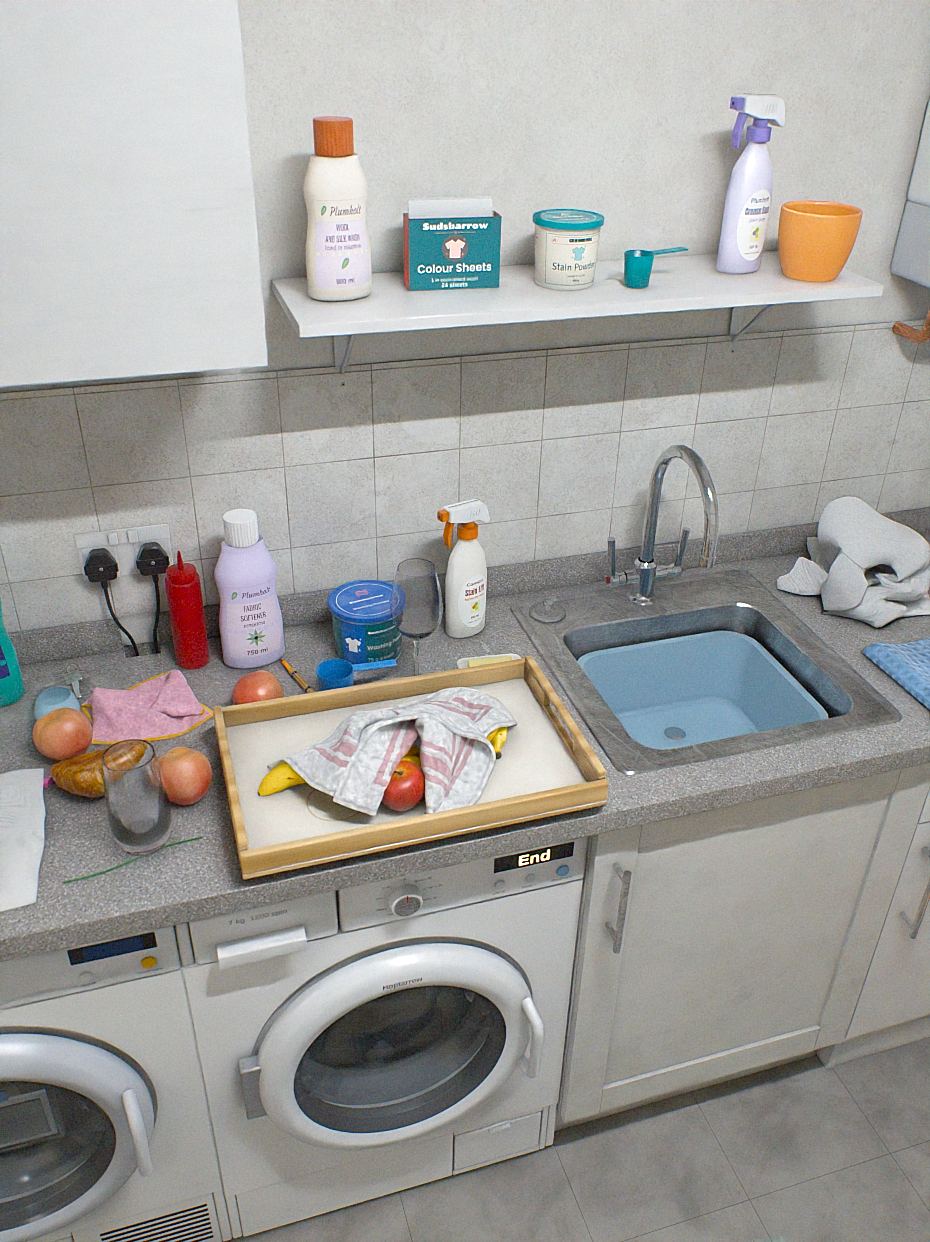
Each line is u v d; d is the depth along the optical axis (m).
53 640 1.743
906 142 1.764
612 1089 1.908
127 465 1.639
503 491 1.870
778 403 1.952
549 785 1.481
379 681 1.734
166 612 1.786
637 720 1.951
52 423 1.571
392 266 1.611
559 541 1.963
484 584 1.817
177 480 1.676
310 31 1.414
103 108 1.119
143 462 1.644
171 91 1.130
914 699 1.724
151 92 1.125
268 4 1.383
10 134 1.106
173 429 1.632
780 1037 2.000
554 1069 1.857
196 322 1.263
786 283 1.606
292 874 1.366
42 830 1.407
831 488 2.097
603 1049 1.831
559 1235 1.868
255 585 1.677
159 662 1.766
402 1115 1.743
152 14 1.089
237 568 1.654
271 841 1.375
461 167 1.566
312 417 1.690
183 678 1.670
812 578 1.978
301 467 1.729
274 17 1.393
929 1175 1.976
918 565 1.875
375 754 1.406
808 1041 2.033
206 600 1.803
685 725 1.942
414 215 1.494
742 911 1.757
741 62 1.611
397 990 1.548
